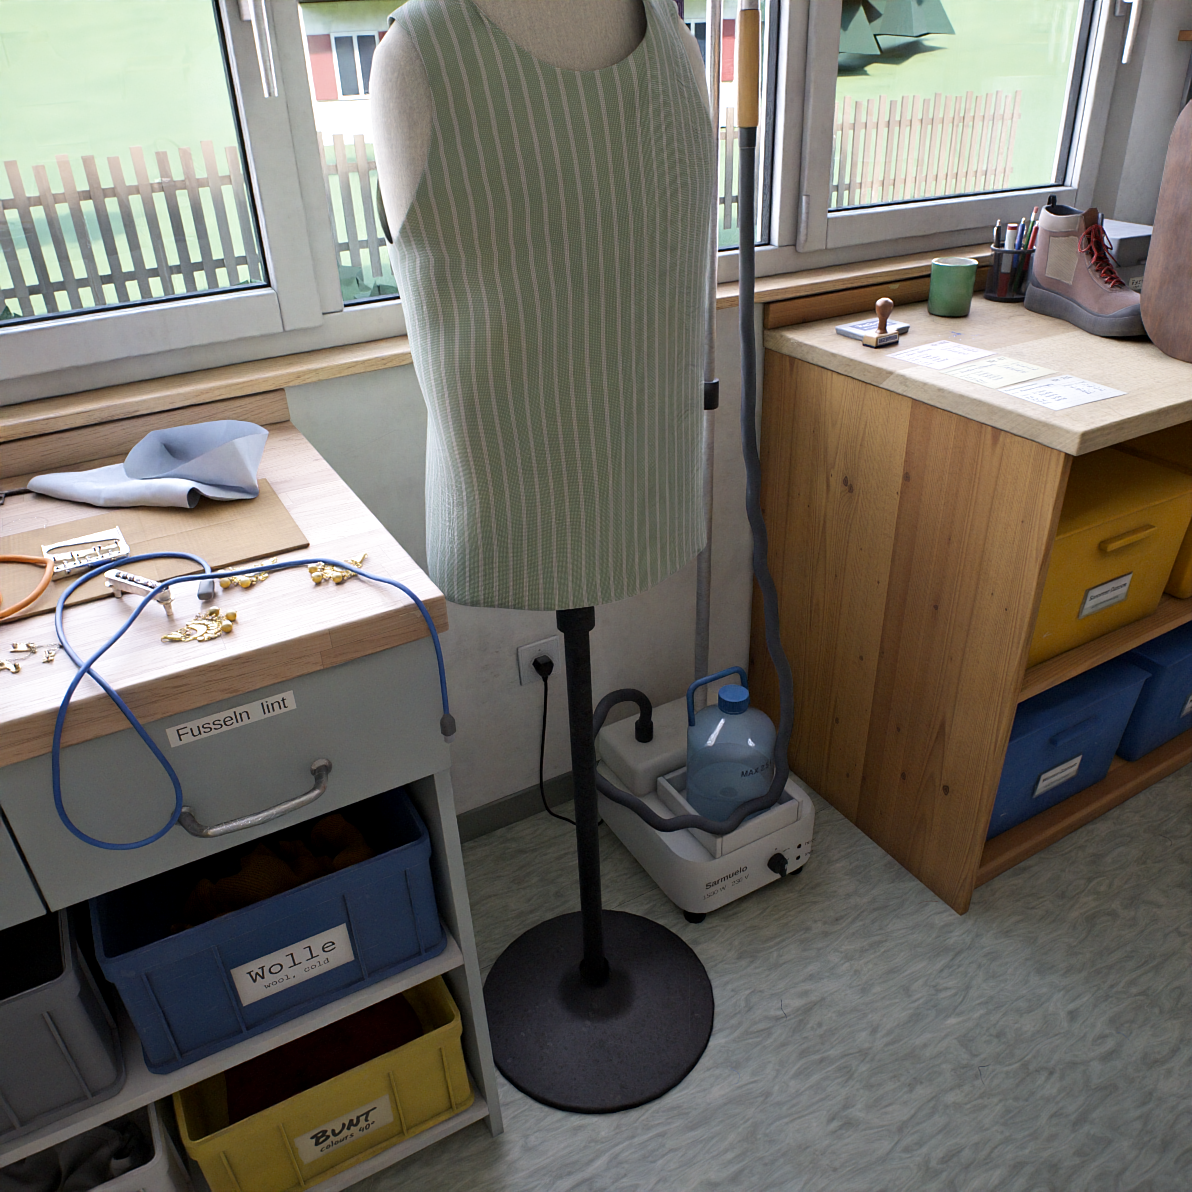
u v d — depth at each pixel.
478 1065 1.264
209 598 0.876
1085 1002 1.484
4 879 0.787
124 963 0.911
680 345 0.944
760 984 1.544
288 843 1.219
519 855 1.819
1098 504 1.426
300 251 1.288
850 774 1.821
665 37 0.818
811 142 1.617
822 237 1.714
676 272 0.899
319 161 1.271
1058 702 1.606
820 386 1.596
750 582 1.952
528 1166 1.296
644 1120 1.349
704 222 0.920
